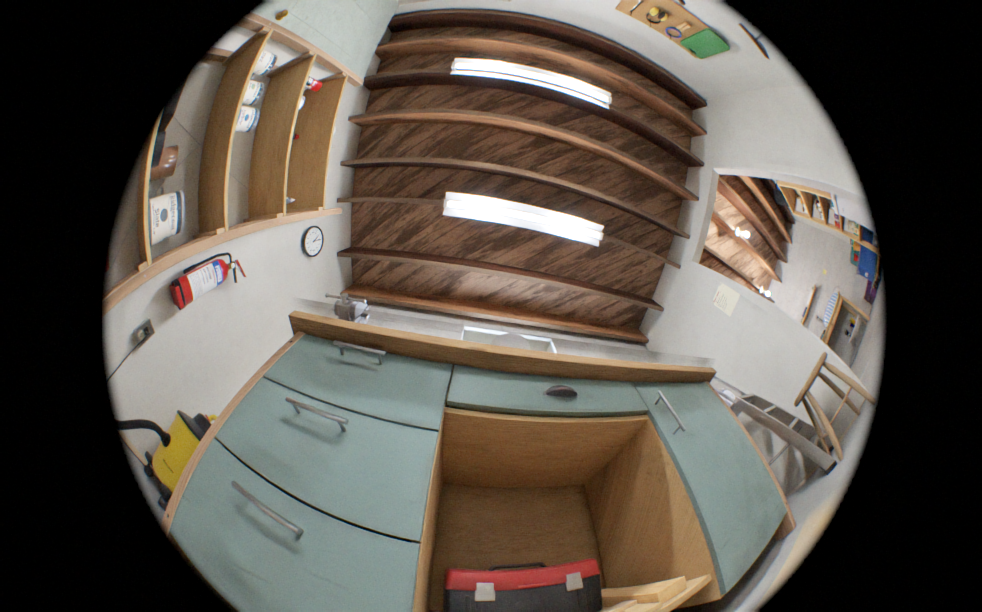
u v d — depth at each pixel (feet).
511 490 2.453
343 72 1.654
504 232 6.071
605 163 4.977
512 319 6.478
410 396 1.573
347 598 0.283
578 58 2.811
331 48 1.212
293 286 3.825
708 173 3.789
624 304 7.142
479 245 6.245
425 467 1.107
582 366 2.072
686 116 3.141
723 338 3.772
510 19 2.211
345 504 0.748
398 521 0.772
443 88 3.917
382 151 4.766
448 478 2.236
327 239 4.787
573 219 4.959
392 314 6.043
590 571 0.948
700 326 4.653
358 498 0.810
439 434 1.403
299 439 0.957
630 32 1.573
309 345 1.737
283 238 3.156
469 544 1.708
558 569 1.002
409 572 0.536
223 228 1.122
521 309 7.144
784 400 1.601
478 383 1.848
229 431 0.675
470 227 5.992
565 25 2.127
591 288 6.155
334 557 0.458
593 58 3.124
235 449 0.614
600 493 2.064
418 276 6.656
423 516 0.839
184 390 0.887
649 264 6.415
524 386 1.908
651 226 5.789
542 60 3.268
